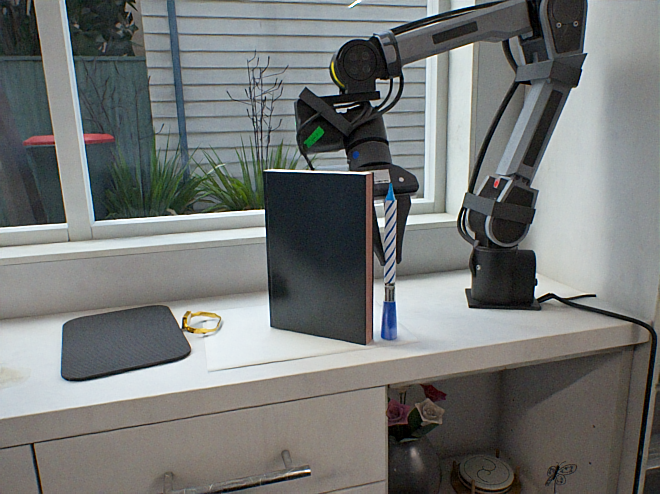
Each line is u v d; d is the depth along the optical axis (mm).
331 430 605
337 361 602
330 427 604
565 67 686
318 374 582
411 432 869
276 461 595
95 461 538
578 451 831
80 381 571
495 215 712
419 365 615
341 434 610
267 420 580
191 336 685
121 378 575
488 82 893
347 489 630
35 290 774
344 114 678
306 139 667
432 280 896
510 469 954
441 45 669
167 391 544
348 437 613
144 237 864
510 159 730
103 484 546
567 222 838
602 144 753
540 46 742
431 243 932
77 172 831
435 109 971
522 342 648
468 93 898
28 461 520
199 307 795
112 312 770
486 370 670
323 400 593
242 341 664
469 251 957
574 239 826
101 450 537
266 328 704
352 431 613
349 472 624
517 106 918
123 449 543
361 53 647
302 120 665
